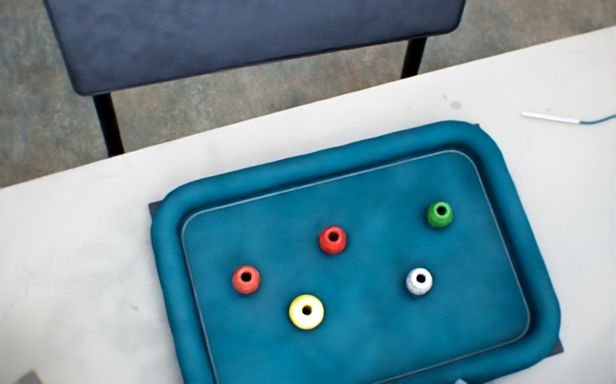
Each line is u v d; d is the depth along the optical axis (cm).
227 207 60.6
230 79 149.5
